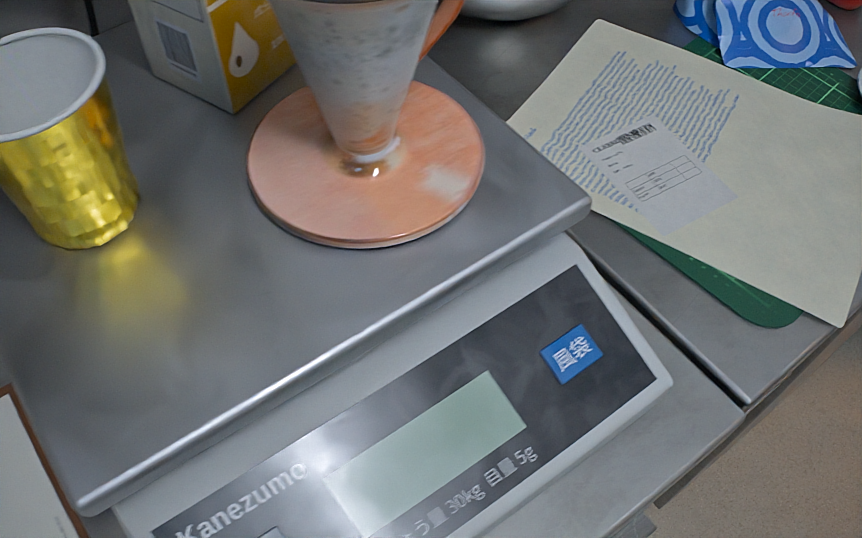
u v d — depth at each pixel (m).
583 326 0.405
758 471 1.285
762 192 0.536
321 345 0.345
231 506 0.335
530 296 0.403
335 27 0.289
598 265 0.501
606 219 0.520
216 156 0.411
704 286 0.487
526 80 0.601
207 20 0.370
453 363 0.382
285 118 0.415
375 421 0.364
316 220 0.375
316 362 0.340
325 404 0.360
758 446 1.313
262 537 0.333
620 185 0.534
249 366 0.337
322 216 0.377
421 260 0.374
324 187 0.386
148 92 0.440
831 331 0.474
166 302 0.355
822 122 0.581
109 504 0.309
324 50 0.305
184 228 0.381
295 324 0.351
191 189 0.396
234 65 0.405
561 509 0.402
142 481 0.313
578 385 0.395
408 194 0.385
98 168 0.335
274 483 0.343
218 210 0.389
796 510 1.243
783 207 0.528
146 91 0.441
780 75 0.615
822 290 0.487
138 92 0.440
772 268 0.496
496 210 0.393
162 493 0.331
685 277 0.494
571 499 0.406
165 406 0.324
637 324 0.472
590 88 0.595
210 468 0.339
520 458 0.376
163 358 0.338
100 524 0.388
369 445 0.359
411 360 0.377
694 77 0.607
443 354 0.382
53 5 0.578
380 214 0.377
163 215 0.386
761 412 0.811
